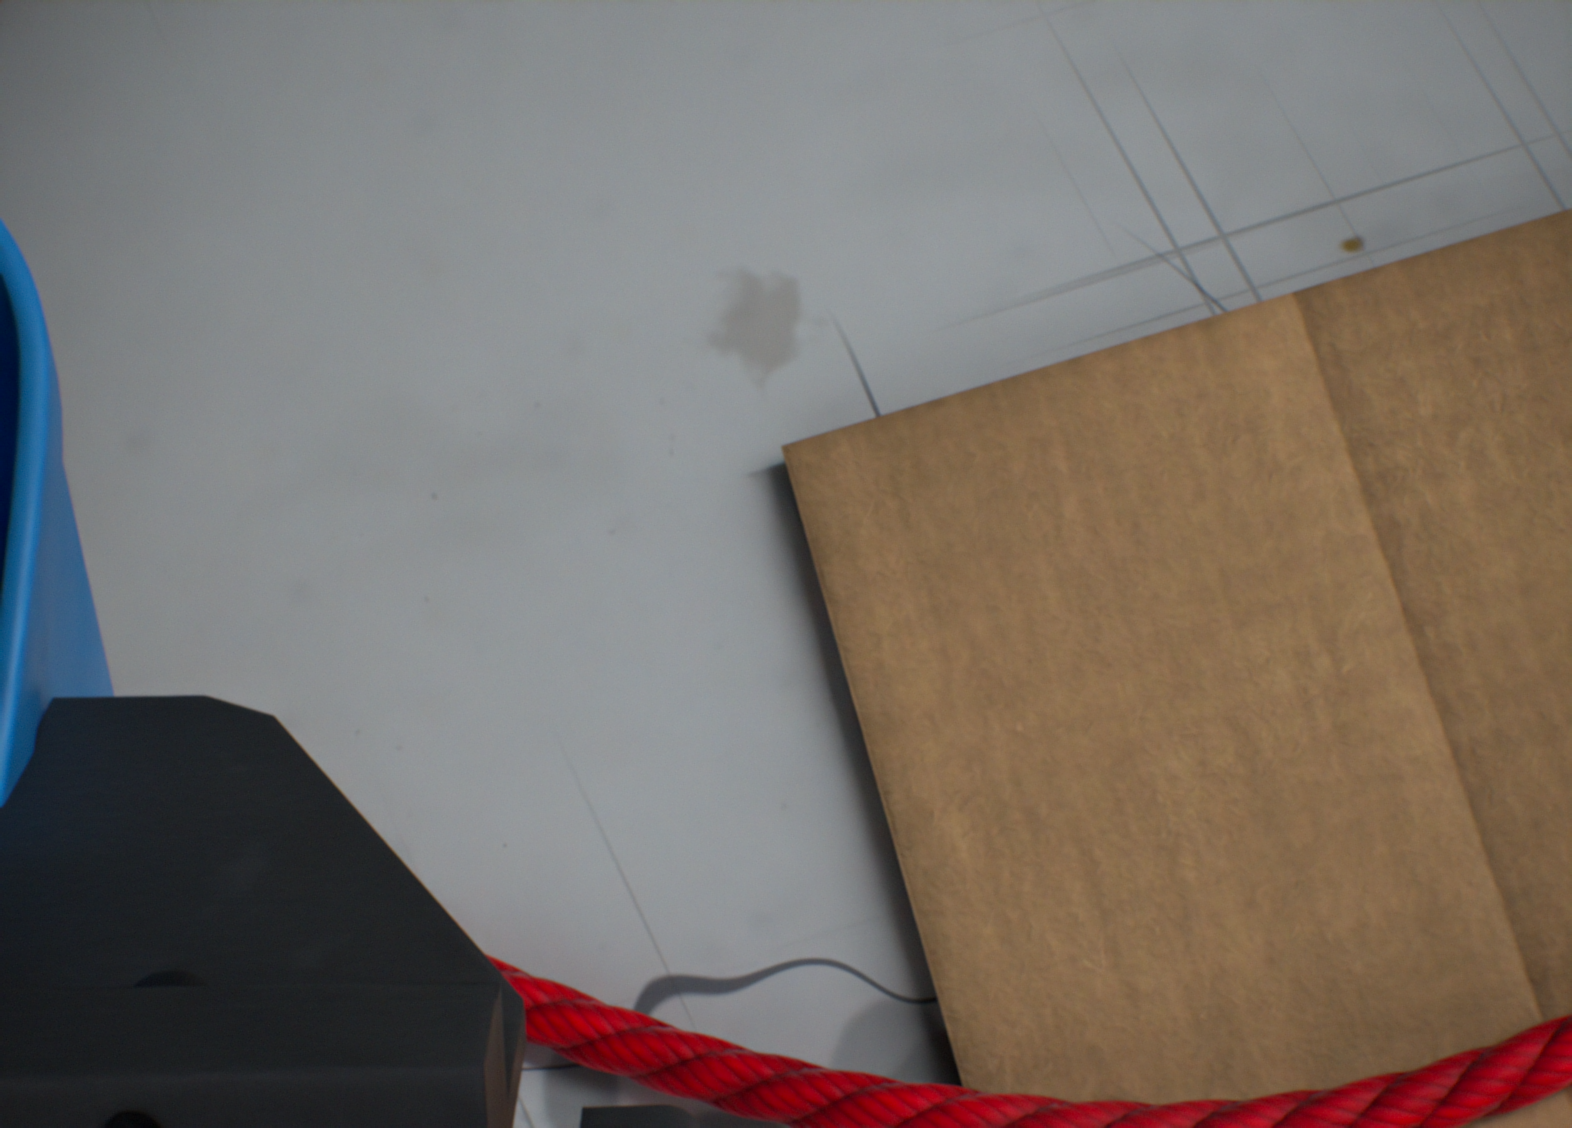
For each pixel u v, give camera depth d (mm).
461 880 454
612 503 468
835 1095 430
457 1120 222
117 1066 223
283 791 284
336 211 486
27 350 289
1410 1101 420
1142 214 471
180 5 499
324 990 233
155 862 272
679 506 466
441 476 472
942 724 448
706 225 478
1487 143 468
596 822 455
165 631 470
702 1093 436
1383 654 444
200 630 469
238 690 466
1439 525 448
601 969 449
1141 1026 433
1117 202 472
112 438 479
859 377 469
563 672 461
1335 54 475
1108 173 474
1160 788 442
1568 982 428
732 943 448
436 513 470
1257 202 470
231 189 489
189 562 473
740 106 483
